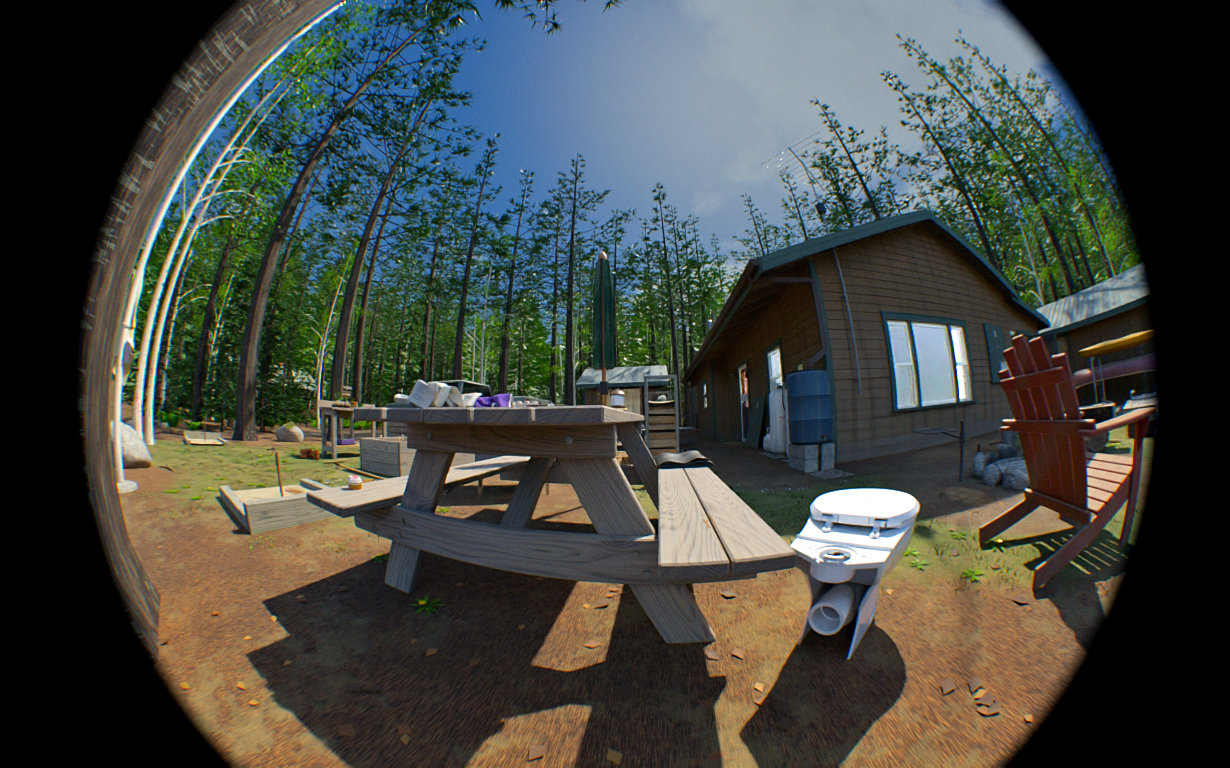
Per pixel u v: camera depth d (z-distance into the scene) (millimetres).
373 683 359
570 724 404
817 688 397
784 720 331
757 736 312
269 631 293
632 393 15303
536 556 769
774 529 1575
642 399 12086
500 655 631
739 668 558
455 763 224
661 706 462
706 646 683
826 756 189
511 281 18237
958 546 684
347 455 4089
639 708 460
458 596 920
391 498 863
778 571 1075
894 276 3429
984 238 5884
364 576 864
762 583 1005
